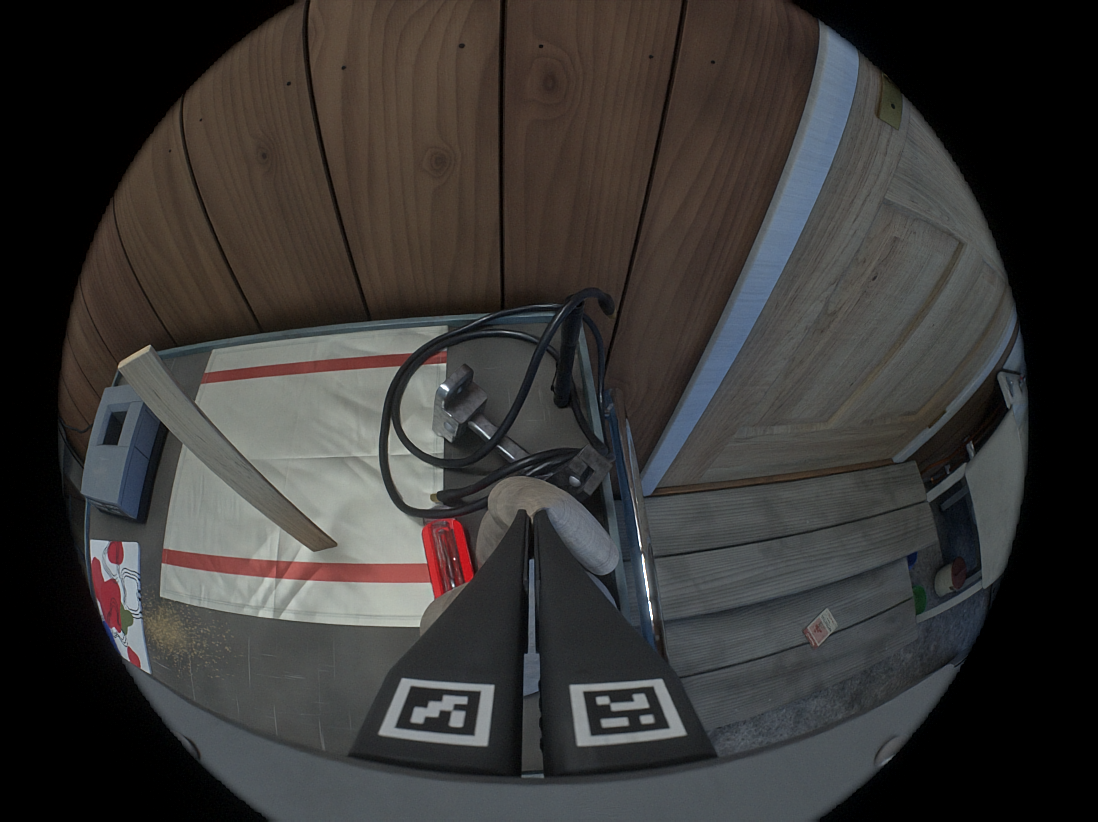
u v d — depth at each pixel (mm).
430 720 51
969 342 643
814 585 954
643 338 600
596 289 351
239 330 498
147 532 348
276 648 316
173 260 377
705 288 525
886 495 1085
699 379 667
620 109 327
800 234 451
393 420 430
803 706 1079
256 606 331
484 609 89
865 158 343
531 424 445
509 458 381
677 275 505
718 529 1029
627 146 361
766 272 484
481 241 446
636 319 567
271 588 342
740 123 334
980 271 463
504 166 373
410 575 362
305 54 236
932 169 319
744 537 1019
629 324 574
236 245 391
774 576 968
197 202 327
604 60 285
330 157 335
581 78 300
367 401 448
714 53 271
